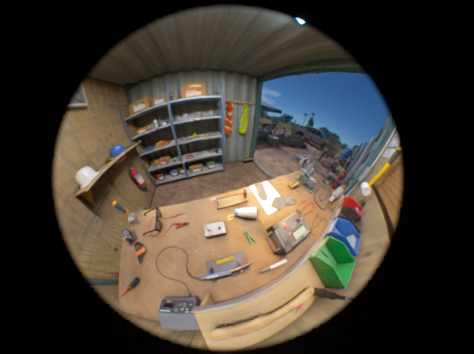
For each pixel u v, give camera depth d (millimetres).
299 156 2726
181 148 1697
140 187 1055
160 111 1045
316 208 408
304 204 449
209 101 1272
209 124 1620
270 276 187
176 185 1784
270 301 60
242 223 397
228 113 1477
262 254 272
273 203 475
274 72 683
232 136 1984
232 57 495
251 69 783
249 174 2095
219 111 1500
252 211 384
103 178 370
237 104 1472
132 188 891
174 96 982
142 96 666
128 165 846
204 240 327
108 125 348
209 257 268
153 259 203
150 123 1092
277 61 407
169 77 664
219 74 916
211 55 435
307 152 3856
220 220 410
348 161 1309
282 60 354
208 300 98
